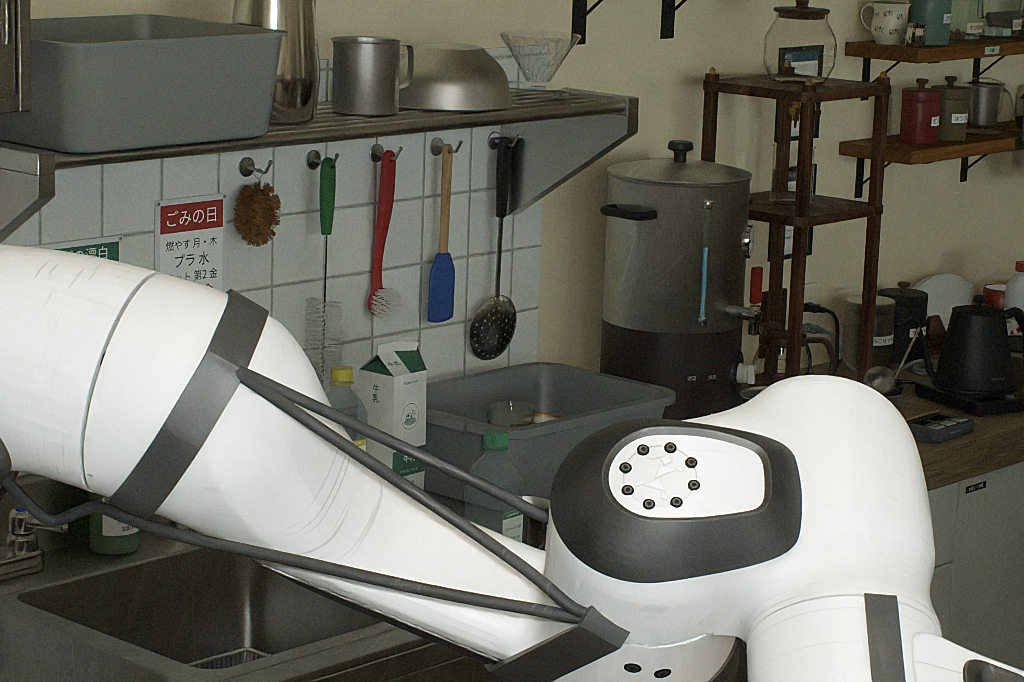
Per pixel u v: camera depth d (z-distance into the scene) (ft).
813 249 14.812
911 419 13.366
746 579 3.682
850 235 15.072
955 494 13.412
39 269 3.881
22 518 10.425
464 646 4.060
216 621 11.058
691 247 12.746
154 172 10.986
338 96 11.123
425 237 12.317
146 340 3.793
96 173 10.751
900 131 14.898
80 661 9.671
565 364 13.306
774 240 14.212
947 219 15.838
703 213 12.722
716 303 12.861
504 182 12.532
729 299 12.917
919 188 15.543
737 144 14.099
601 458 3.719
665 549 3.640
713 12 13.744
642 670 3.834
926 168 15.564
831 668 3.554
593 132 12.180
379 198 11.936
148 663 9.433
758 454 3.720
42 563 10.507
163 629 10.835
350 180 11.875
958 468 13.264
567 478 3.739
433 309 12.336
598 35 13.066
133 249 10.970
